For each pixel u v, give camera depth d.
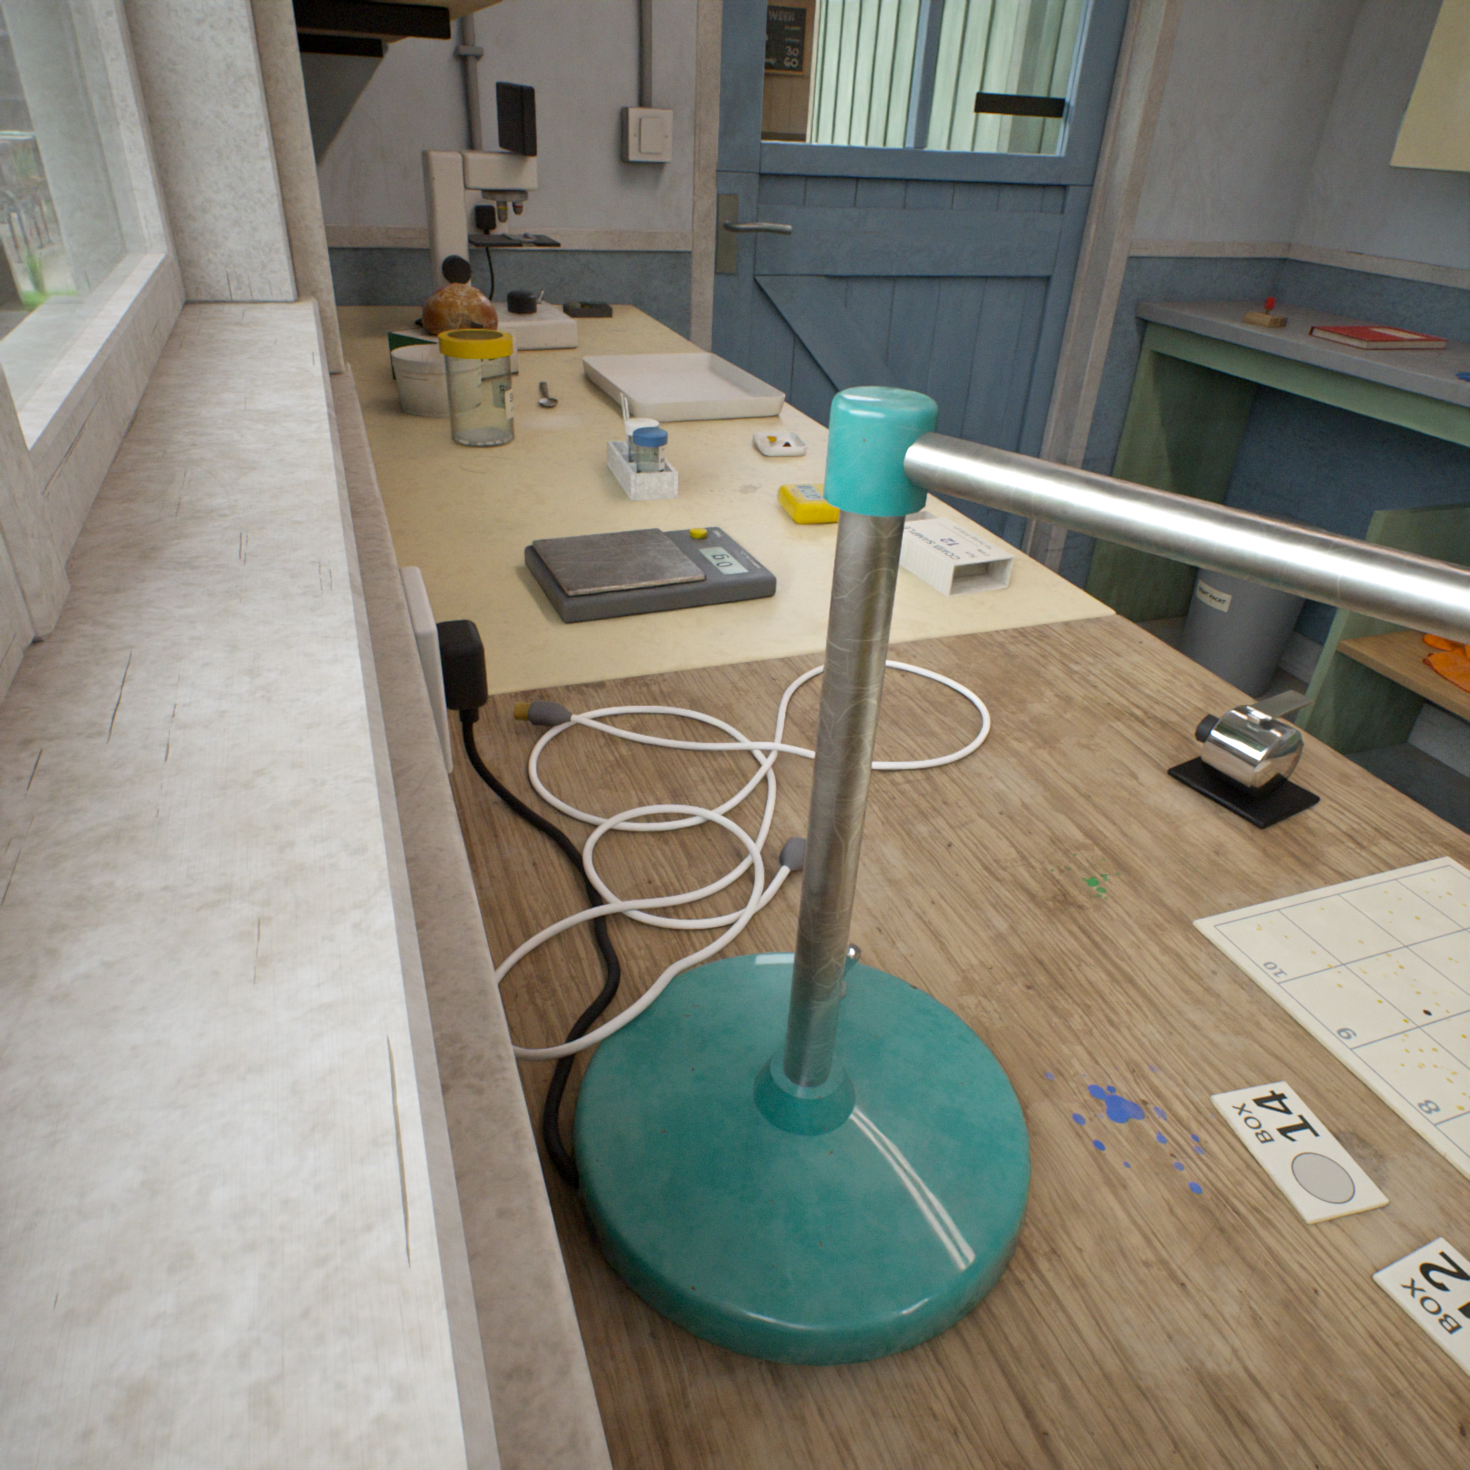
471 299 1.408
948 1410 0.329
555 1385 0.203
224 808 0.250
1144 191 2.410
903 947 0.513
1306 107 2.450
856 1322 0.332
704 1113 0.392
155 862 0.231
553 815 0.592
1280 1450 0.324
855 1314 0.333
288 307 0.816
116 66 0.700
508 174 1.578
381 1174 0.168
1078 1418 0.329
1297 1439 0.327
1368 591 0.201
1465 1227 0.395
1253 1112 0.433
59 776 0.258
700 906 0.531
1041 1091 0.440
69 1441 0.133
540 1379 0.203
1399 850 0.605
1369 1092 0.449
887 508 0.266
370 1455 0.133
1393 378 1.964
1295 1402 0.337
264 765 0.267
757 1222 0.356
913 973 0.497
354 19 0.945
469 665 0.535
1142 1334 0.353
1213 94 2.351
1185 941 0.527
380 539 0.580
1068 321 2.616
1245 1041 0.471
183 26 0.724
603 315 1.973
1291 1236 0.388
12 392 0.412
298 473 0.469
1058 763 0.669
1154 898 0.555
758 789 0.626
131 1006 0.195
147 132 0.727
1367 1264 0.380
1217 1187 0.404
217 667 0.310
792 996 0.371
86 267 0.773
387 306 1.962
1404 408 1.988
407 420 1.288
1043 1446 0.322
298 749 0.274
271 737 0.278
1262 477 2.808
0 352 0.639
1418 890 0.568
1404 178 2.332
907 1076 0.412
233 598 0.352
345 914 0.220
